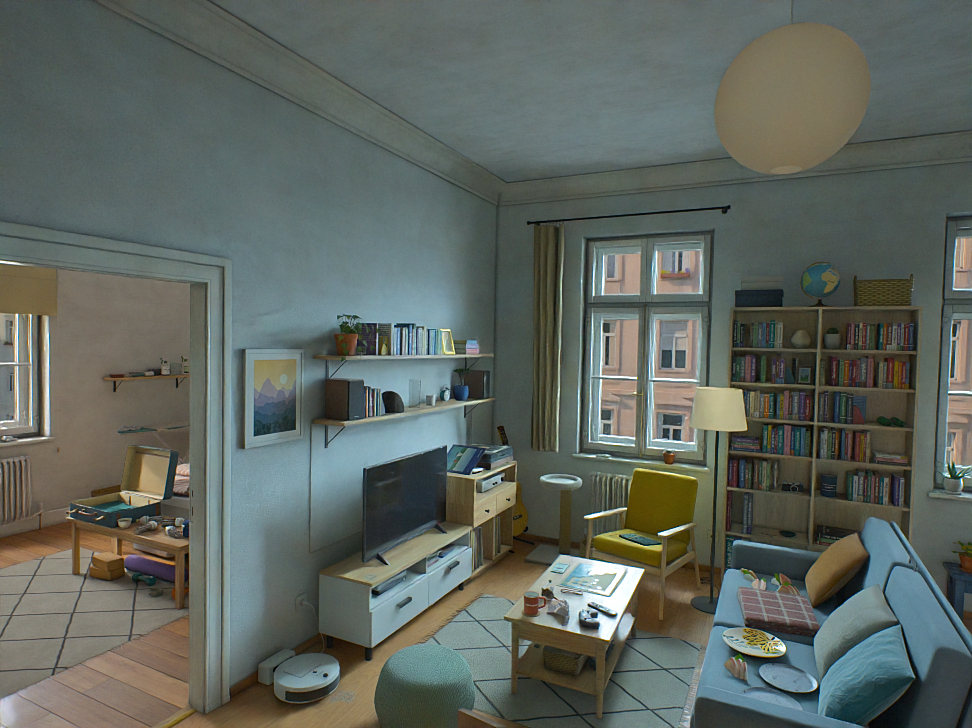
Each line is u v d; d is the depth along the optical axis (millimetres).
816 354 4235
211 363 2823
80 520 4395
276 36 2855
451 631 3720
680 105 3568
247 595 3083
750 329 4611
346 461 3757
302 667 3112
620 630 3510
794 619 2943
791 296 4505
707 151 4392
